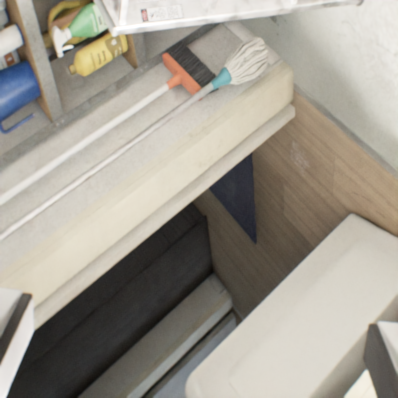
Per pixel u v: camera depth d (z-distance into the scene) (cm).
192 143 197.1
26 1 175.3
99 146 199.3
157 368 357.7
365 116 194.1
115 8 135.7
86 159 195.7
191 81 208.5
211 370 178.1
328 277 193.1
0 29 212.8
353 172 212.4
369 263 192.3
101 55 209.9
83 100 215.6
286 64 221.7
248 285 351.7
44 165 187.3
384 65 176.8
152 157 194.5
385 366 9.2
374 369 9.6
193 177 203.2
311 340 174.7
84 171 192.1
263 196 285.5
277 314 187.7
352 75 191.6
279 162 257.9
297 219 264.2
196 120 205.0
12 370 8.6
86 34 201.6
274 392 164.3
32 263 169.0
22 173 193.2
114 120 199.2
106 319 338.5
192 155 198.0
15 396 310.4
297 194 255.1
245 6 150.9
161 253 350.4
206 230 373.8
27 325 9.3
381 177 199.4
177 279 373.0
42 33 214.2
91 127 205.8
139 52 214.3
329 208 236.6
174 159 192.7
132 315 354.7
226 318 393.4
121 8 132.6
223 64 224.6
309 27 201.5
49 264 171.7
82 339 330.5
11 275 166.7
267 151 263.7
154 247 352.3
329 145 219.0
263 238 305.3
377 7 170.0
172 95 214.5
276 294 194.9
